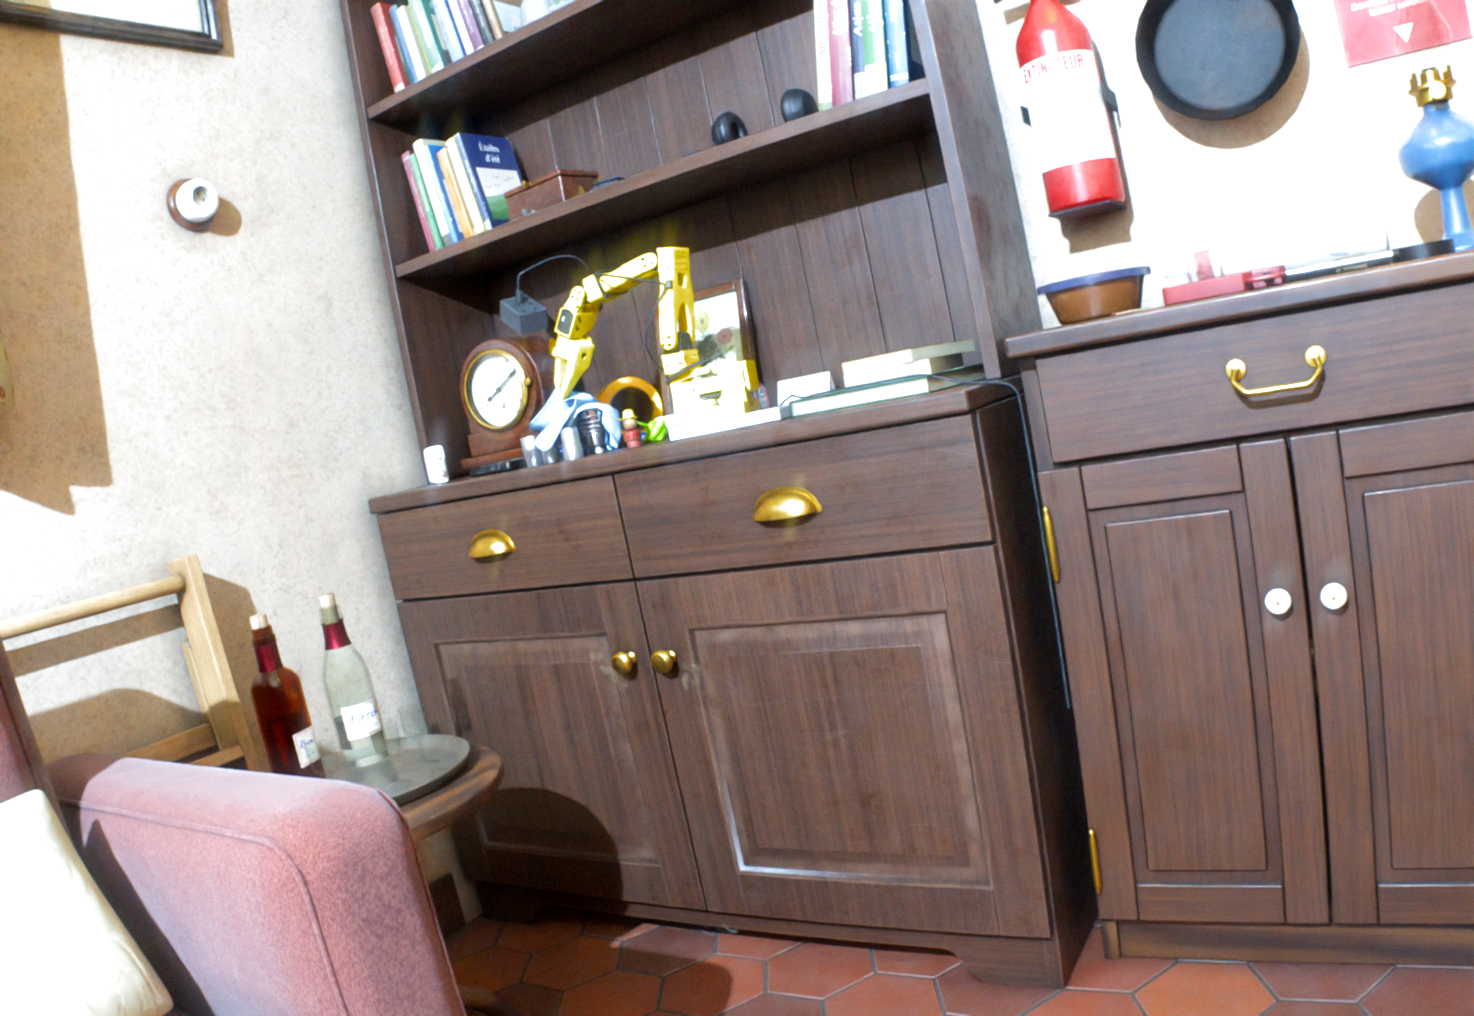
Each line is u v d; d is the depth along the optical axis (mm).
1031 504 1387
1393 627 1096
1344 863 1158
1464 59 1195
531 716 1693
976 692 1290
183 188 1532
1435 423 1039
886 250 1645
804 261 1720
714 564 1455
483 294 2067
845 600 1362
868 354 1692
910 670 1332
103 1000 738
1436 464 1045
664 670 1494
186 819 833
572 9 1585
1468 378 1014
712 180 1629
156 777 940
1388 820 1133
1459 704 1069
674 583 1496
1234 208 1381
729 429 1422
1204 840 1247
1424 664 1083
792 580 1397
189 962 841
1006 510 1294
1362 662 1120
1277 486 1138
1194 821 1250
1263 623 1170
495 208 1849
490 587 1686
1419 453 1053
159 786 905
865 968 1484
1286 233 1352
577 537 1573
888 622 1344
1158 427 1198
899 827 1380
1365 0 1239
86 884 794
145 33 1498
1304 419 1111
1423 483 1062
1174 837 1267
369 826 795
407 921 802
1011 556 1291
